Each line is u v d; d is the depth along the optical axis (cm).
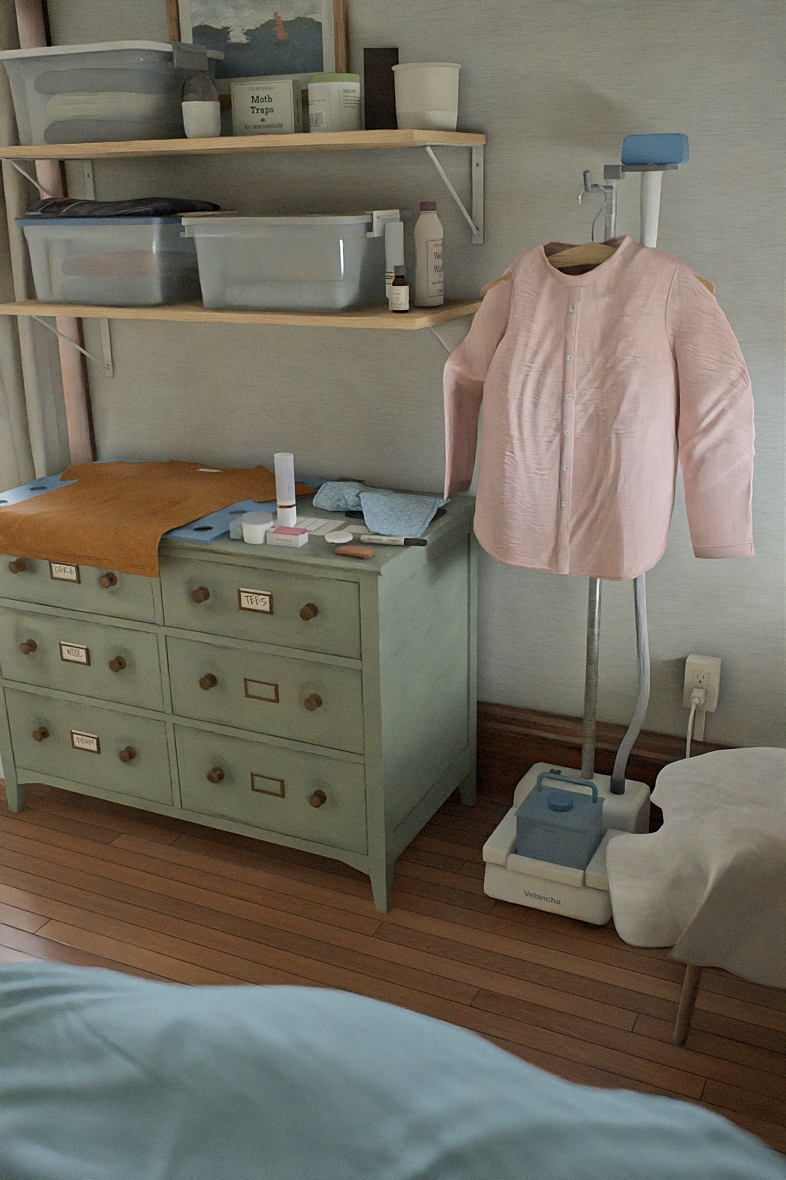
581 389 212.4
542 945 235.0
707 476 211.0
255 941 238.3
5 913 249.3
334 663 231.0
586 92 228.3
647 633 258.9
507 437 218.8
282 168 262.2
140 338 294.4
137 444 305.7
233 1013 84.5
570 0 224.2
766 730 253.7
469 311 243.2
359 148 248.6
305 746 241.1
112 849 272.5
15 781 285.7
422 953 233.4
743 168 220.1
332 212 255.2
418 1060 78.9
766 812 192.2
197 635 244.5
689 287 202.5
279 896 253.1
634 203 230.9
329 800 243.0
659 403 209.0
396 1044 81.4
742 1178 70.4
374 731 231.9
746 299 227.3
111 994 88.6
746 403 204.4
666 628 256.5
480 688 282.7
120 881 259.8
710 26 215.0
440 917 244.6
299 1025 82.9
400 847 248.4
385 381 267.7
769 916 191.4
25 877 262.2
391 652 232.2
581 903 235.0
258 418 286.4
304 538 231.4
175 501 259.8
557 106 231.5
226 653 242.7
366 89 238.6
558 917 243.8
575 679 270.5
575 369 211.2
